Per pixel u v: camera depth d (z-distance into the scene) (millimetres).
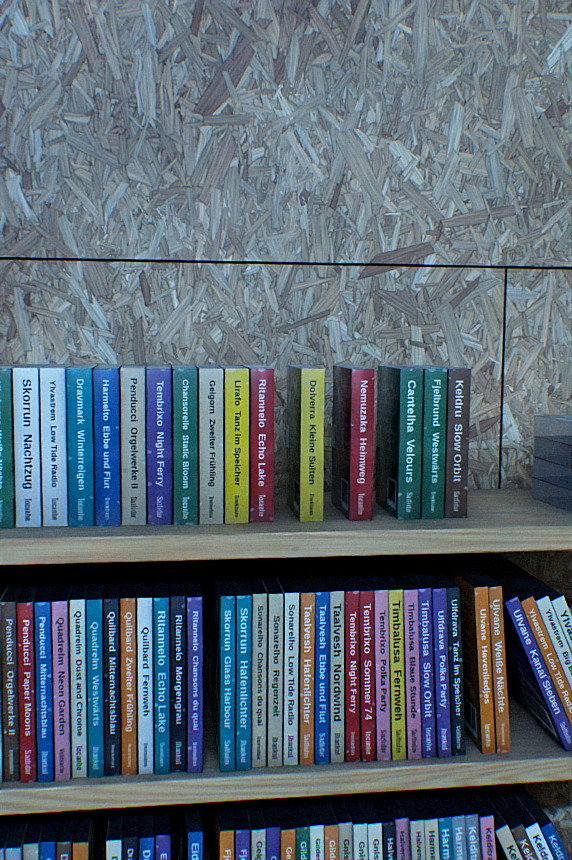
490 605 681
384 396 724
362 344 802
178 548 634
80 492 653
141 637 648
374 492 804
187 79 760
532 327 821
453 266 811
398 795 725
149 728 655
